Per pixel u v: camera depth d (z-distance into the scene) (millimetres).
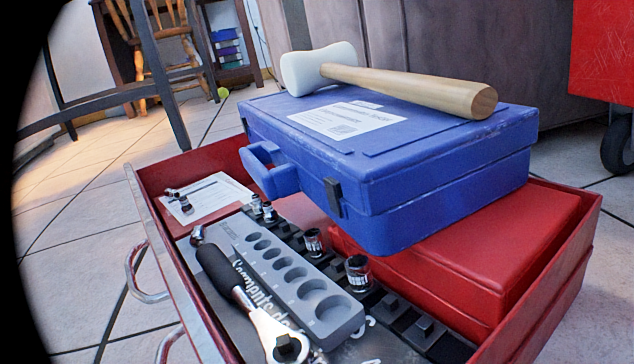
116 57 1726
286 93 498
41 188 885
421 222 225
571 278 243
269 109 400
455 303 226
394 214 209
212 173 584
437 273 227
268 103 440
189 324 167
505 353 180
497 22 442
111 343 312
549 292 212
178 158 536
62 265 462
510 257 209
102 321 343
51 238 555
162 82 820
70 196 760
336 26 662
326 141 243
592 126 702
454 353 204
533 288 183
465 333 232
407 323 231
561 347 256
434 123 254
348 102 368
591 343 254
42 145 1485
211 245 328
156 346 306
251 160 342
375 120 283
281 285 269
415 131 243
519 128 251
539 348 247
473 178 240
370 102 352
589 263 336
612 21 374
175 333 222
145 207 313
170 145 1056
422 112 289
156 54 787
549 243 228
